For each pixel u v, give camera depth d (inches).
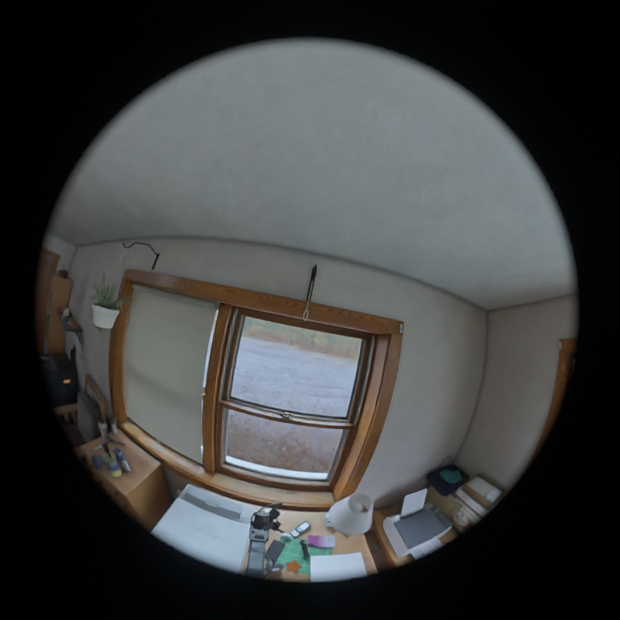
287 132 7.96
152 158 7.47
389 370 25.62
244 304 26.03
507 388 17.08
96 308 12.25
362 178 11.65
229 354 31.38
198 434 24.39
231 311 30.75
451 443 23.59
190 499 10.13
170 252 27.43
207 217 21.19
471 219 10.15
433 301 29.25
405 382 26.09
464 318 29.36
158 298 28.67
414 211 13.42
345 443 28.19
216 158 10.27
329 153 9.70
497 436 13.27
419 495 15.72
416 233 16.71
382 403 24.55
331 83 3.27
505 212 6.14
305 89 3.95
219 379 28.38
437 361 27.14
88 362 19.51
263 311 30.24
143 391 24.46
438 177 8.12
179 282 25.79
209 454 23.63
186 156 9.05
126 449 13.20
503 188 4.32
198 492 12.43
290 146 9.41
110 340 21.92
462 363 27.43
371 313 27.83
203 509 9.42
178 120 4.45
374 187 12.30
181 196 15.45
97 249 25.97
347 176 11.87
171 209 18.12
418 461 22.77
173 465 18.77
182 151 8.23
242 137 8.23
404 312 28.31
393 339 26.57
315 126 7.20
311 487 25.24
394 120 5.01
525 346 14.71
